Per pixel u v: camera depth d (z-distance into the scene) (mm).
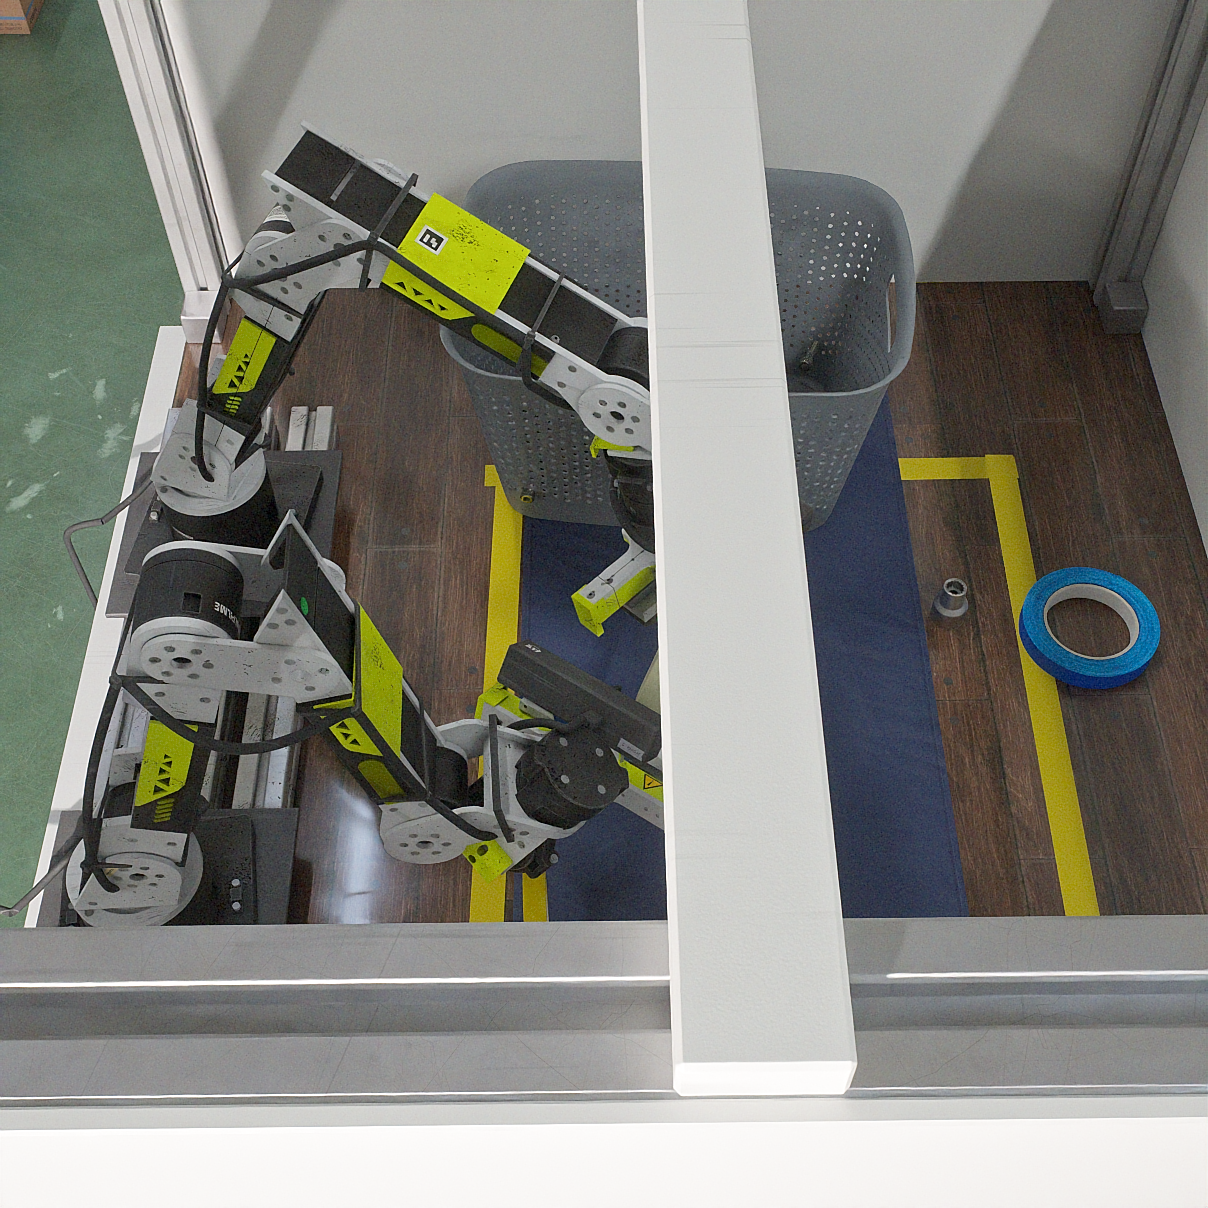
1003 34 1420
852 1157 336
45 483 2609
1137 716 1341
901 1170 344
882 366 1360
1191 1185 355
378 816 1287
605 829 1278
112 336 2811
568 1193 355
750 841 339
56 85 3244
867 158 1529
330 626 891
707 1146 329
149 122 1441
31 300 2867
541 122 1492
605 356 1062
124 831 1015
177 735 917
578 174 1427
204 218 1535
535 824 1029
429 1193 354
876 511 1473
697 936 326
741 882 333
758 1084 316
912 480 1497
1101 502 1480
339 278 1045
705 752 352
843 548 1448
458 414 1550
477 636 1393
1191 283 1473
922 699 1350
